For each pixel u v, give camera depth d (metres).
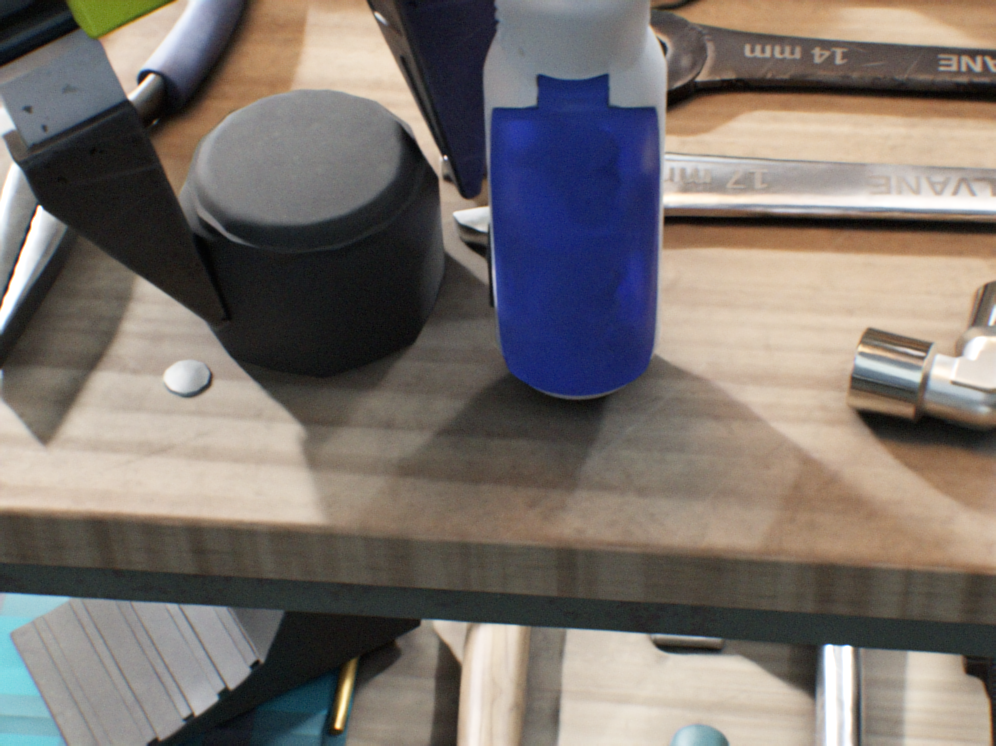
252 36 0.638
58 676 1.182
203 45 0.620
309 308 0.543
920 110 0.610
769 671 1.178
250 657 1.150
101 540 0.541
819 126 0.608
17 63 0.513
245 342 0.558
